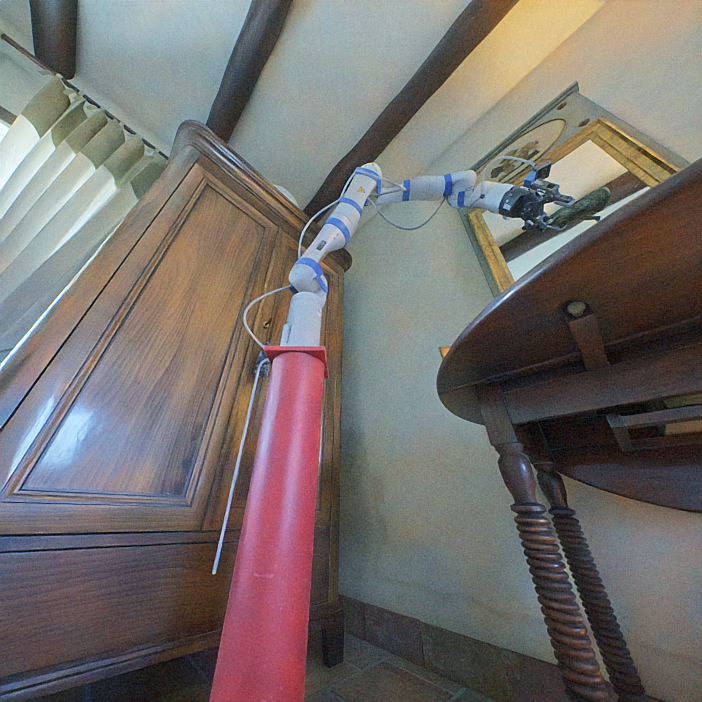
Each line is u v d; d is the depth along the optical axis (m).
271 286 1.267
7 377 0.573
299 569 0.384
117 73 1.572
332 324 1.508
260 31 1.322
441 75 1.443
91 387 0.673
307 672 0.784
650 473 0.627
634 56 1.093
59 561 0.530
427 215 1.726
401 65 1.515
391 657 0.878
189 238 1.052
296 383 0.525
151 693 0.678
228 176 1.347
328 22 1.388
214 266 1.088
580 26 1.374
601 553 0.658
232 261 1.168
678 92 0.922
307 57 1.497
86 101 1.555
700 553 0.560
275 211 1.516
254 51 1.385
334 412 1.250
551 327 0.419
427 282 1.486
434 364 1.240
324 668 0.806
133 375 0.747
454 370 0.553
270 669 0.319
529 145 1.283
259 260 1.280
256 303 1.159
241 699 0.304
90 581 0.548
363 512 1.217
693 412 0.409
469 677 0.740
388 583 1.012
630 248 0.293
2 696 0.434
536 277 0.335
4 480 0.519
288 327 0.641
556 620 0.401
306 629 0.370
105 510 0.601
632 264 0.312
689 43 0.957
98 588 0.552
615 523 0.660
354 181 0.816
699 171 0.231
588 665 0.367
